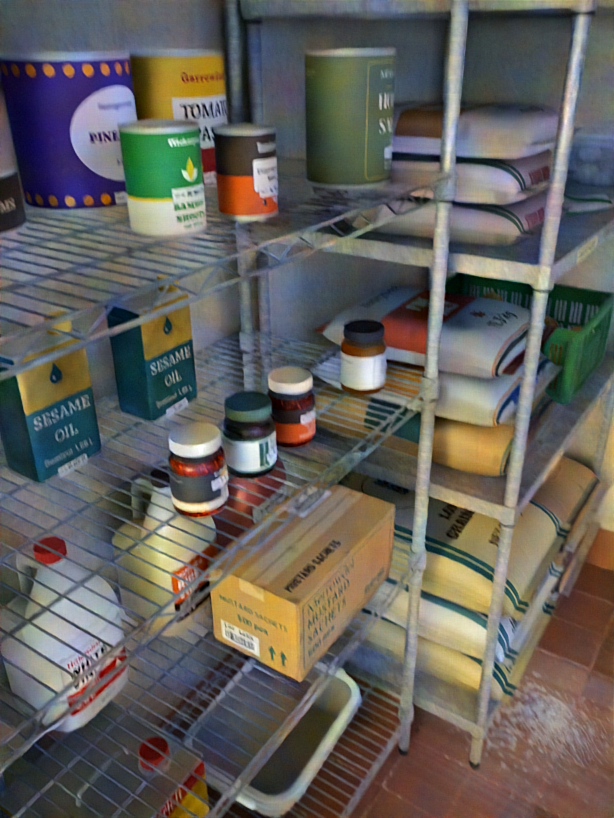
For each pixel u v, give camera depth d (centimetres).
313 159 107.0
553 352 175.3
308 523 132.9
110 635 114.4
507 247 129.9
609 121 190.3
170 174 77.7
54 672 107.5
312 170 107.9
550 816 166.4
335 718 168.8
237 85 132.5
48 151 89.5
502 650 165.0
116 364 116.9
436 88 208.1
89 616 109.9
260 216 89.2
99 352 126.9
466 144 124.6
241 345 155.6
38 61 84.9
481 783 173.6
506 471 145.7
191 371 122.8
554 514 186.5
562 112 109.5
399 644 182.6
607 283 206.1
